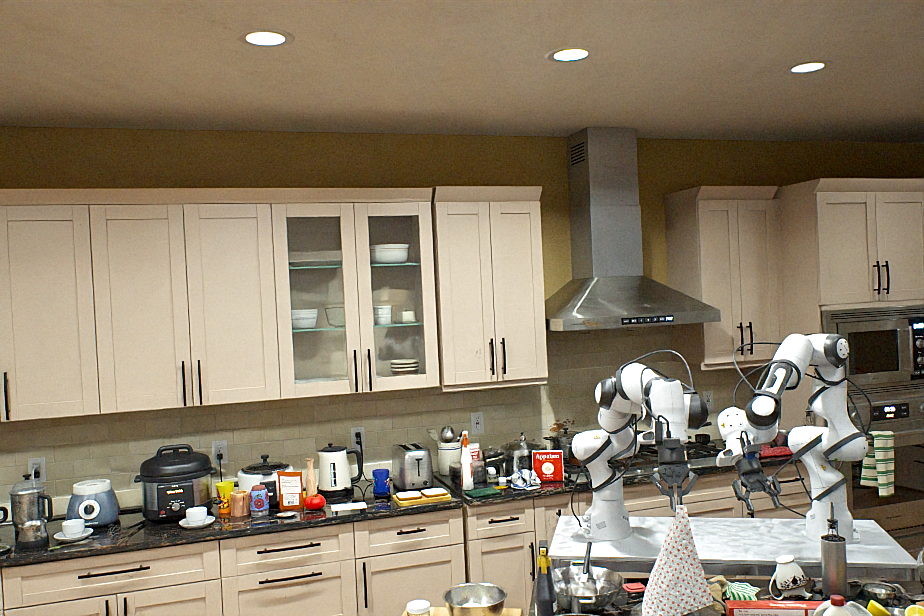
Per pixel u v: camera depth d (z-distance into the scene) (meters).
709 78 3.292
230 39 2.543
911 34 2.824
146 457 3.720
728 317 4.321
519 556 3.652
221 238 3.516
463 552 3.560
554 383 4.352
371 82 3.115
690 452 4.175
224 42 2.569
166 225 3.446
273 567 3.307
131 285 3.404
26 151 3.567
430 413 4.138
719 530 2.874
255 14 2.336
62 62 2.694
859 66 3.216
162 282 3.442
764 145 4.771
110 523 3.366
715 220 4.294
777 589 2.331
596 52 2.860
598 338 4.434
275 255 3.579
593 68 3.065
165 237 3.445
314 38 2.571
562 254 4.369
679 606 2.030
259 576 3.290
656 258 4.549
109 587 3.116
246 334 3.549
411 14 2.396
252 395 3.551
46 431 3.591
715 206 4.283
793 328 4.358
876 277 4.264
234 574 3.260
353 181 4.017
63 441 3.612
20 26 2.344
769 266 4.390
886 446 4.123
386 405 4.067
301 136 3.937
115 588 3.123
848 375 4.175
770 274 4.392
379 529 3.451
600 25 2.575
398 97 3.364
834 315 4.161
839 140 4.890
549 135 4.318
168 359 3.450
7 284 3.253
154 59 2.708
